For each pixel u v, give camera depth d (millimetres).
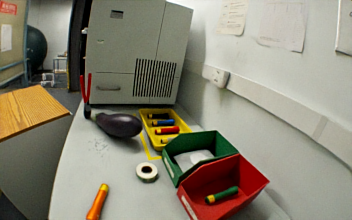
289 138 396
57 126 671
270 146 467
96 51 684
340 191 189
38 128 554
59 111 704
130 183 410
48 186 646
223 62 710
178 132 746
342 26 181
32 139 526
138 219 303
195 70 911
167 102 1007
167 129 705
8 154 388
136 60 798
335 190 206
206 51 838
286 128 410
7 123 444
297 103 356
